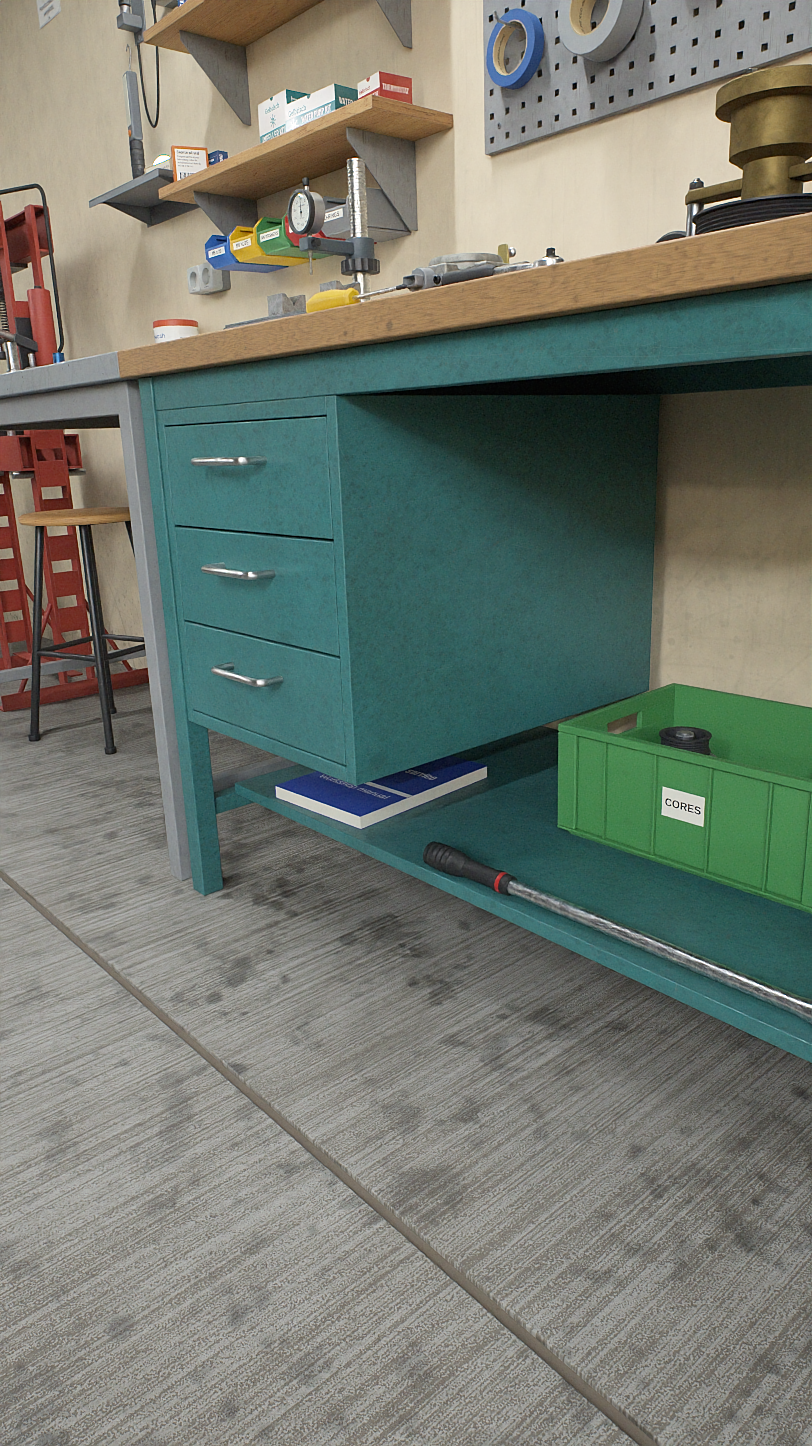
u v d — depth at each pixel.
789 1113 1.102
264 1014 1.329
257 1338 0.850
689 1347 0.827
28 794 2.208
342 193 2.092
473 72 1.762
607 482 1.490
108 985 1.414
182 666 1.567
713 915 1.165
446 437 1.254
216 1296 0.893
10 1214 0.998
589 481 1.461
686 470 1.607
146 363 1.398
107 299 2.991
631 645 1.613
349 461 1.160
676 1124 1.091
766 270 0.694
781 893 1.179
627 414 1.490
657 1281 0.892
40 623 2.538
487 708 1.406
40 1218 0.991
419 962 1.446
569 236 1.682
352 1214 0.982
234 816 2.034
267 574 1.295
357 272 1.511
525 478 1.367
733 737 1.493
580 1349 0.829
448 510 1.281
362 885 1.700
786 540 1.502
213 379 1.317
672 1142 1.064
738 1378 0.799
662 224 1.546
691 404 1.575
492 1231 0.954
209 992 1.387
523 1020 1.294
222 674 1.388
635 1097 1.138
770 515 1.513
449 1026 1.287
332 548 1.195
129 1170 1.052
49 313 2.712
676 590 1.671
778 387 1.423
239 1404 0.792
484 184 1.798
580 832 1.384
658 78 1.482
